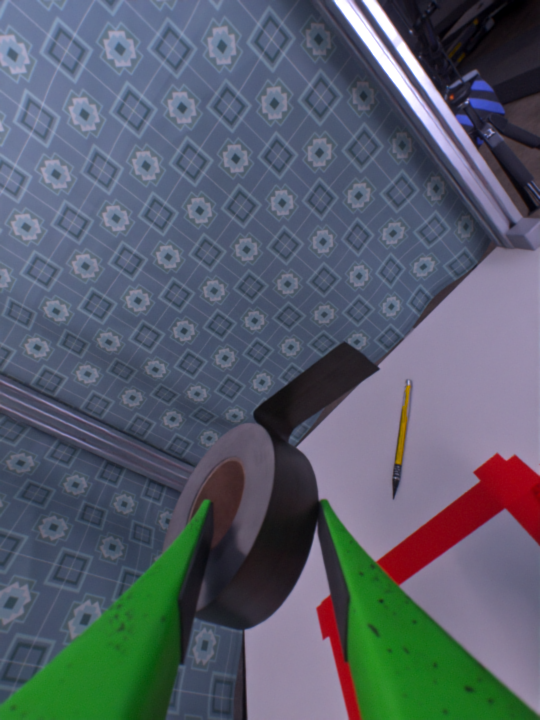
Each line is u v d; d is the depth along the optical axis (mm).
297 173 374
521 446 271
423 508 307
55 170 342
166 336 430
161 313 419
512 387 305
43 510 358
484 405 317
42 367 432
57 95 311
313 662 306
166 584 99
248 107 342
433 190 394
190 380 458
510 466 269
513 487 259
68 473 421
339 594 106
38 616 294
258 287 424
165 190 357
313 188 383
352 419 459
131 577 361
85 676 72
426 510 304
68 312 396
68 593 316
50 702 67
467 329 387
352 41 307
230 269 410
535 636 204
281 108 344
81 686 70
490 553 247
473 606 237
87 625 312
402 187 385
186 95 325
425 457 336
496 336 350
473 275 430
